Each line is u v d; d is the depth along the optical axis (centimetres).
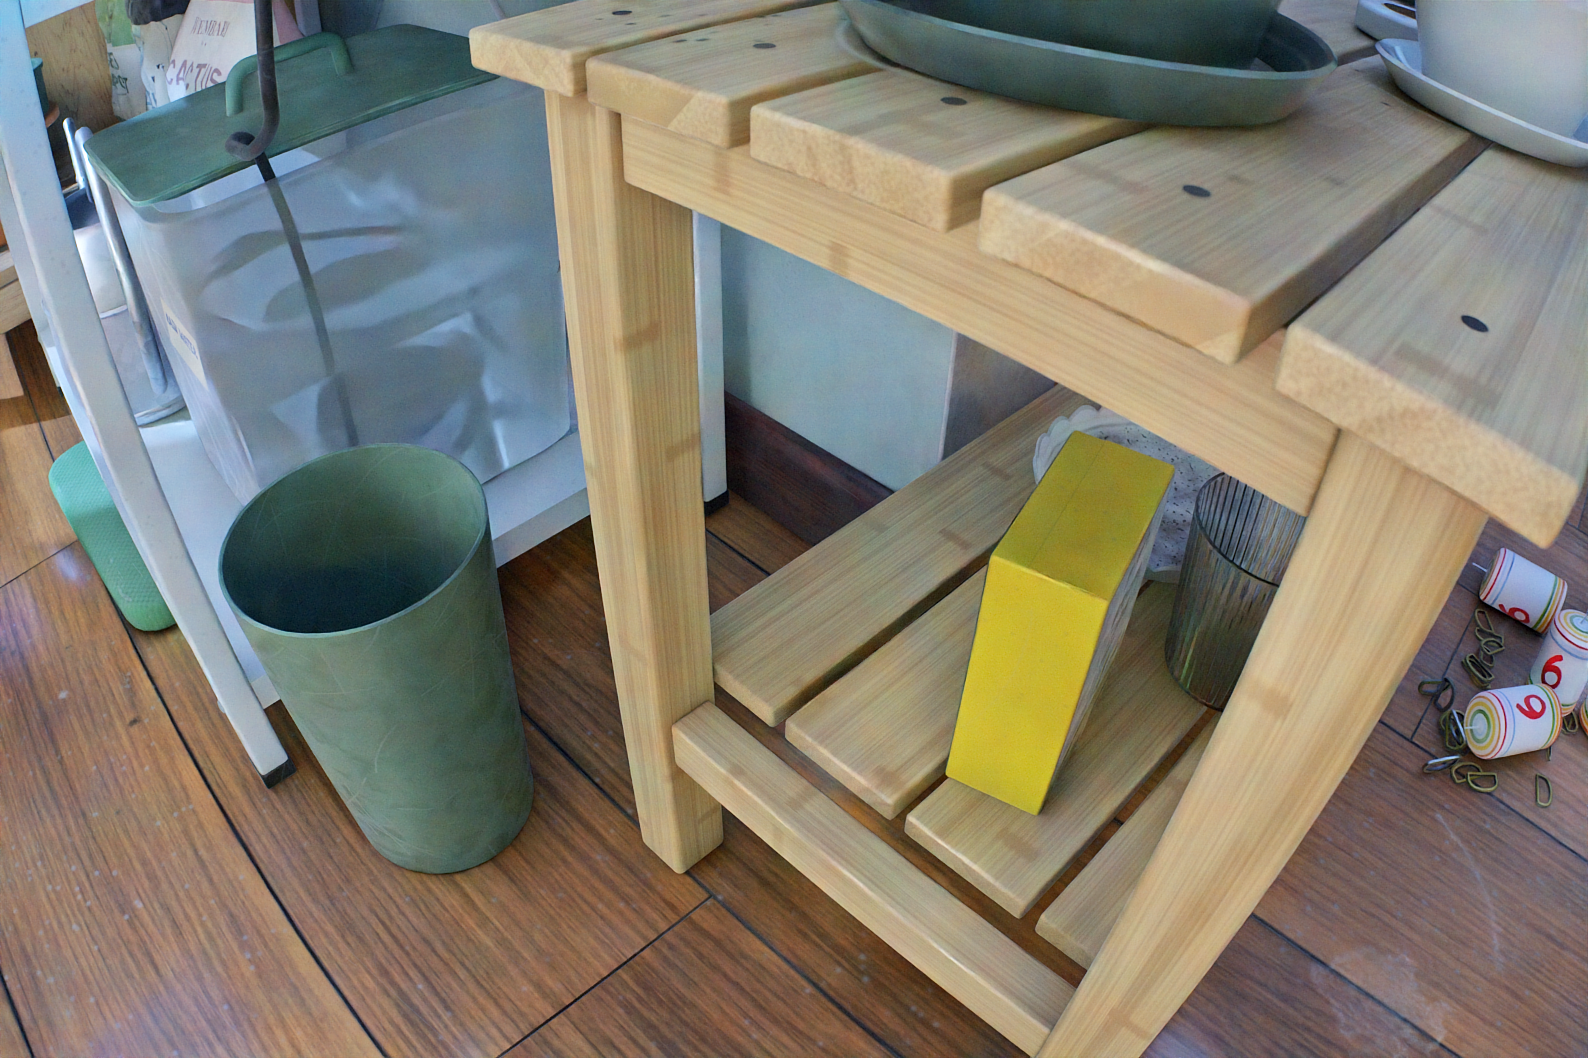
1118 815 61.3
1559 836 57.9
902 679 49.5
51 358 84.4
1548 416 14.2
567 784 62.5
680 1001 52.3
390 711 46.1
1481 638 71.8
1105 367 22.0
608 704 67.2
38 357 101.1
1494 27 23.7
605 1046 50.1
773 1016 51.8
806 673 49.7
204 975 50.6
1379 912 55.1
